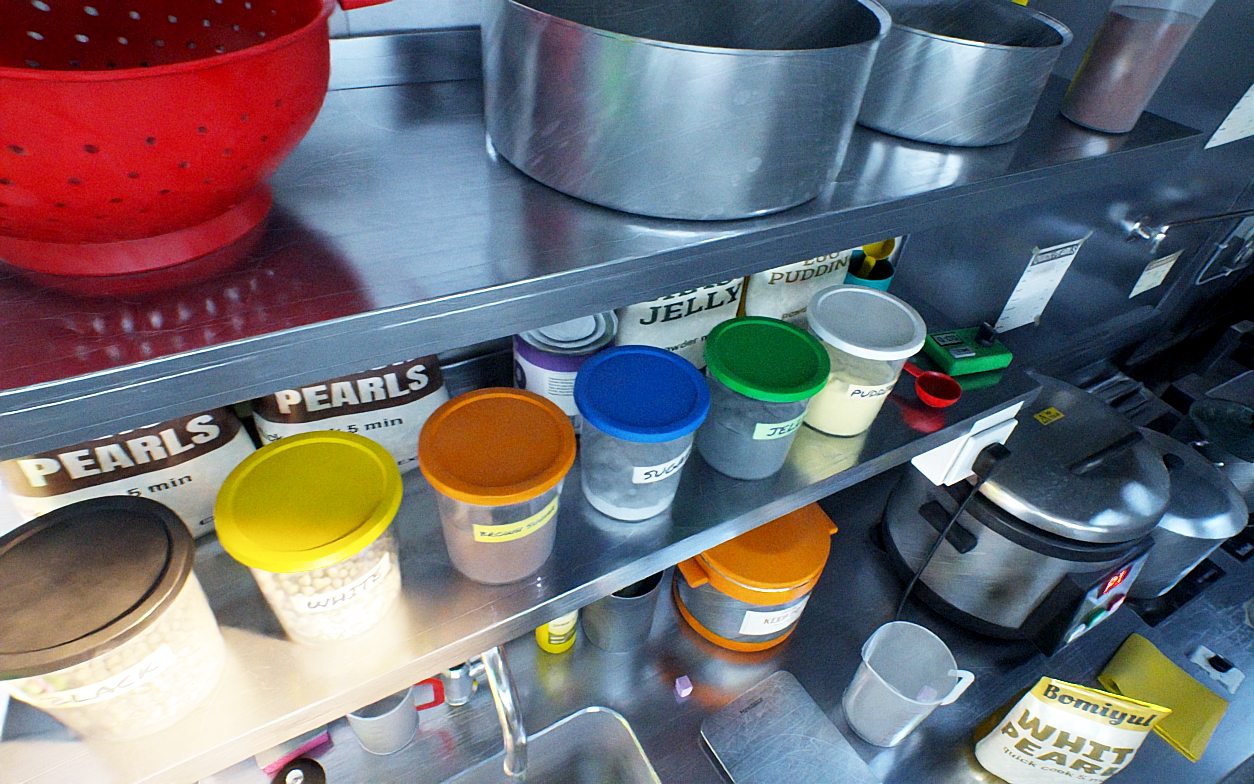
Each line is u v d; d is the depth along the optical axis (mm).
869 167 518
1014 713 923
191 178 292
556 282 376
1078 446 1034
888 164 526
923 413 815
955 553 1088
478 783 964
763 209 434
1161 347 2048
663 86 374
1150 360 2041
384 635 549
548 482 515
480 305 360
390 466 509
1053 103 685
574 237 401
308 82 321
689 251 413
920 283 1128
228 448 561
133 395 297
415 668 544
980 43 506
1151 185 1344
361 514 479
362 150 452
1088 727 884
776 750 970
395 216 396
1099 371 1835
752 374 635
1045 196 588
